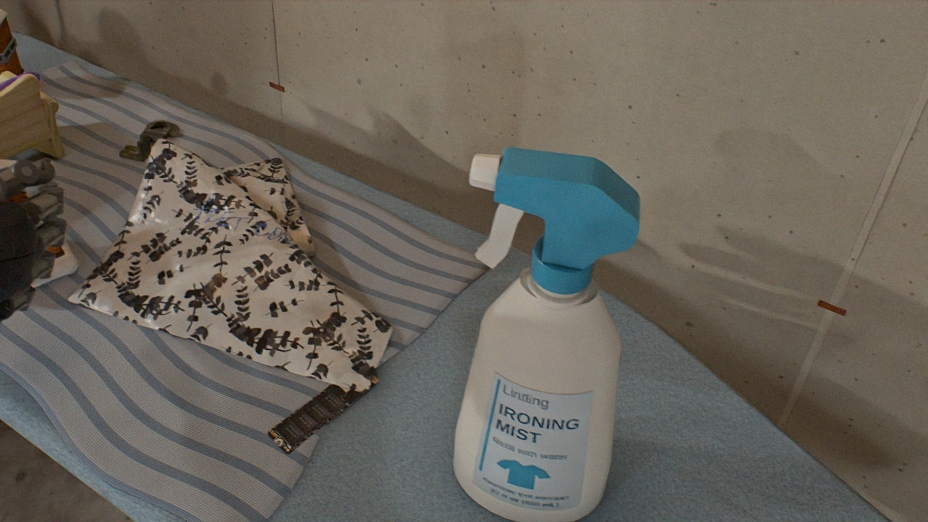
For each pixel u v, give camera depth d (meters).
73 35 1.140
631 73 0.695
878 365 0.698
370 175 0.938
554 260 0.444
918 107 0.582
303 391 0.620
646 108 0.703
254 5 0.910
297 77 0.927
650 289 0.794
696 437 0.600
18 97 0.780
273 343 0.645
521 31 0.735
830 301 0.693
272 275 0.678
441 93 0.821
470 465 0.537
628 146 0.731
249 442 0.583
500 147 0.813
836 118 0.618
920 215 0.618
